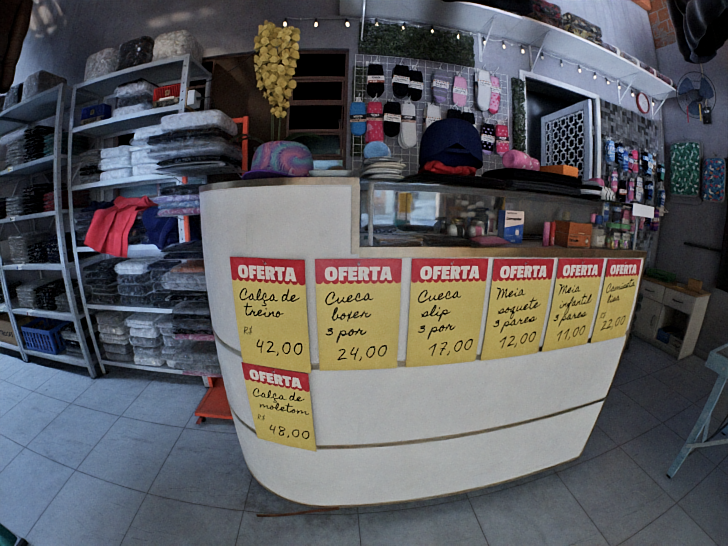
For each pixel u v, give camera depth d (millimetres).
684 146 1707
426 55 1635
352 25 1540
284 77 799
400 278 673
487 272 700
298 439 749
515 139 1779
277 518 835
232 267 657
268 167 666
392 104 1586
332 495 826
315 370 707
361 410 749
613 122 1860
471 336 729
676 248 1960
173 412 1321
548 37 1499
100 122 1169
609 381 869
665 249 2095
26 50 1091
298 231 629
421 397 761
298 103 1654
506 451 868
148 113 1213
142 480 843
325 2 1478
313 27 1516
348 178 614
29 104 1016
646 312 2062
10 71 511
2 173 1009
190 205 1030
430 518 864
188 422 1273
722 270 1439
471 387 774
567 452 936
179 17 1359
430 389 758
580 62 1713
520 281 712
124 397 1334
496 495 936
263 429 763
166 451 1044
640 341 2088
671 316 1948
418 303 691
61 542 403
